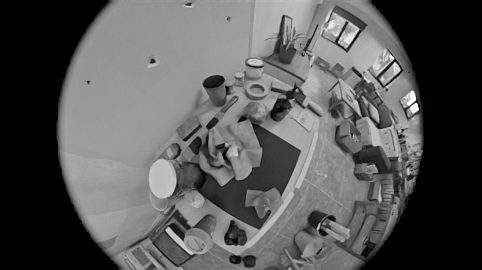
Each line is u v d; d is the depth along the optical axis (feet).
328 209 2.158
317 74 6.097
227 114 1.206
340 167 2.901
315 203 2.404
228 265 1.336
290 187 0.826
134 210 0.804
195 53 0.741
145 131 0.745
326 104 4.526
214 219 0.661
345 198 2.177
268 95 1.351
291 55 1.644
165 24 0.313
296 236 1.822
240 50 1.231
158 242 0.704
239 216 0.705
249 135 1.063
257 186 0.840
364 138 2.519
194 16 0.416
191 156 0.927
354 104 2.823
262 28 1.169
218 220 0.689
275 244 1.807
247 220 0.684
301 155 0.970
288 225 2.151
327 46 5.224
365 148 2.301
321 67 6.947
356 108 2.708
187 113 1.232
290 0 0.796
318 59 6.508
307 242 1.262
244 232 0.610
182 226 1.115
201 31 0.590
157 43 0.384
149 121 0.745
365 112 2.857
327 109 4.352
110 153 0.386
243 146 1.006
